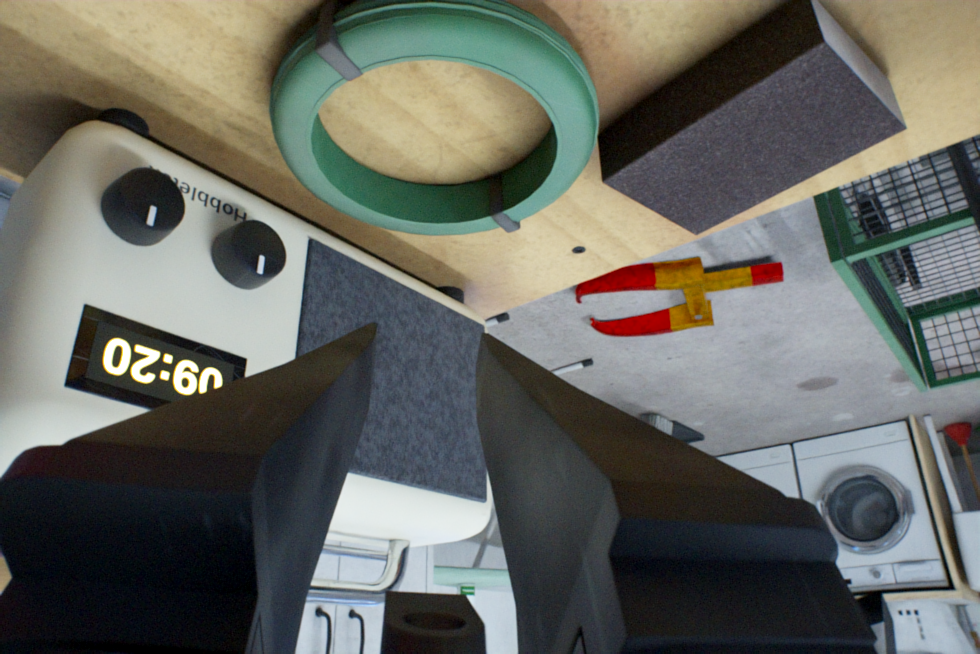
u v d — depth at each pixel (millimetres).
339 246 348
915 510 3365
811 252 2029
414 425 347
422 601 79
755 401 3256
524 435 113
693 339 2597
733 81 250
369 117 296
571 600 92
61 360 227
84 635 73
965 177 968
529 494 110
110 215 249
